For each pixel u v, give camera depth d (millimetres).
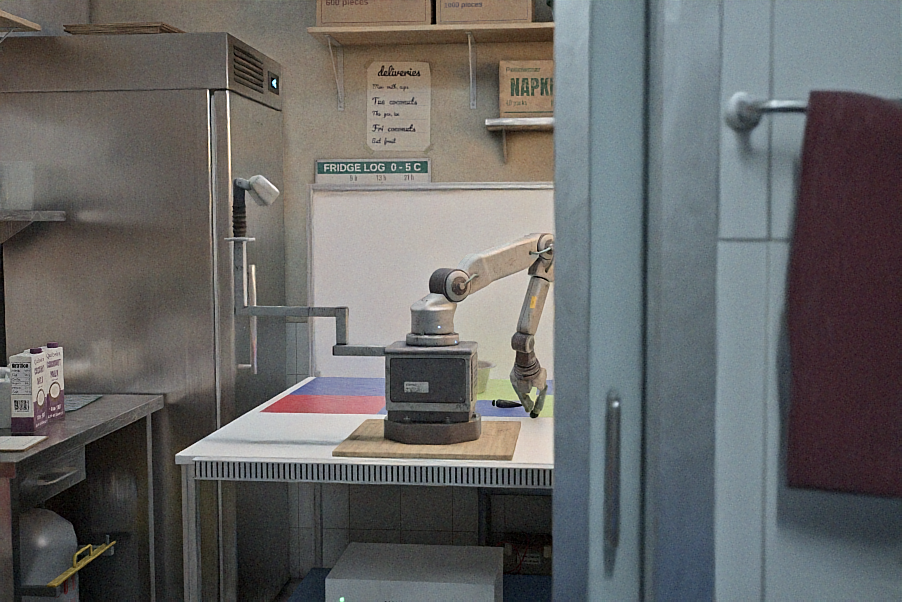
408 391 2447
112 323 3373
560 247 1360
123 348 3375
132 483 3403
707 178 1216
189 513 2424
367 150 4068
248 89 3510
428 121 4040
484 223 3514
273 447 2474
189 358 3357
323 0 3760
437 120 4038
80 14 4052
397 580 2693
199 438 3372
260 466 2348
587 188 1352
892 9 1184
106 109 3327
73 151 3346
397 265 3558
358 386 3386
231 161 3311
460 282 2511
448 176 4048
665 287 1229
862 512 1225
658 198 1230
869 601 1231
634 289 1359
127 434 3394
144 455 3301
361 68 4052
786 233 1211
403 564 2819
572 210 1355
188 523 2426
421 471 2308
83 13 4078
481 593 2664
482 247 3520
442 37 3874
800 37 1196
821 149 1125
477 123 4024
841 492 1149
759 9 1197
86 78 3326
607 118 1347
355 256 3573
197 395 3363
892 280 1116
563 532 1385
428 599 2681
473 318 3540
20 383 2746
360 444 2436
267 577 3749
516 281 3514
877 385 1131
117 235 3352
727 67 1205
